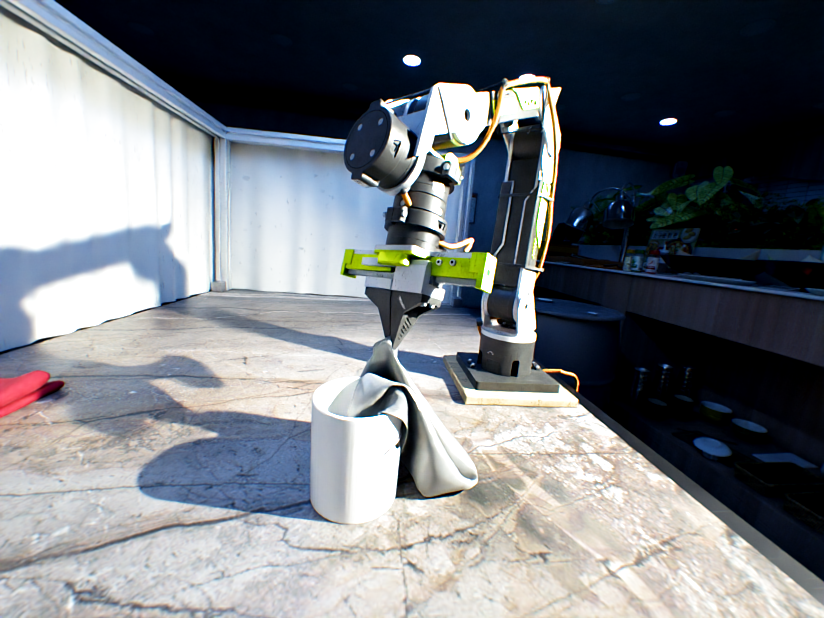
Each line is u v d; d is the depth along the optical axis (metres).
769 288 1.224
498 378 0.532
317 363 0.607
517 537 0.270
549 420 0.469
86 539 0.235
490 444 0.399
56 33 0.560
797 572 0.258
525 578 0.236
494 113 0.367
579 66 3.117
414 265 0.315
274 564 0.231
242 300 1.089
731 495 1.191
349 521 0.269
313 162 1.238
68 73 0.614
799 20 2.269
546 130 0.474
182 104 0.891
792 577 0.254
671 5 2.265
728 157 4.350
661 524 0.295
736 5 2.202
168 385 0.475
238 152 1.209
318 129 4.532
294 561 0.234
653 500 0.325
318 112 4.446
